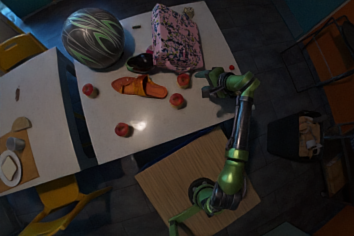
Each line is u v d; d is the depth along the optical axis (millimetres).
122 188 1410
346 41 917
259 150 1557
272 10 1803
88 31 527
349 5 953
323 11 1209
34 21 1518
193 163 919
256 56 1679
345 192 1580
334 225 1347
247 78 421
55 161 692
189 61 686
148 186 883
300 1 1408
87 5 1595
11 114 691
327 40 1358
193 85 792
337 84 1435
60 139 707
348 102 1357
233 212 903
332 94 1543
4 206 1081
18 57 851
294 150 1125
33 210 1282
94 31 536
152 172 894
